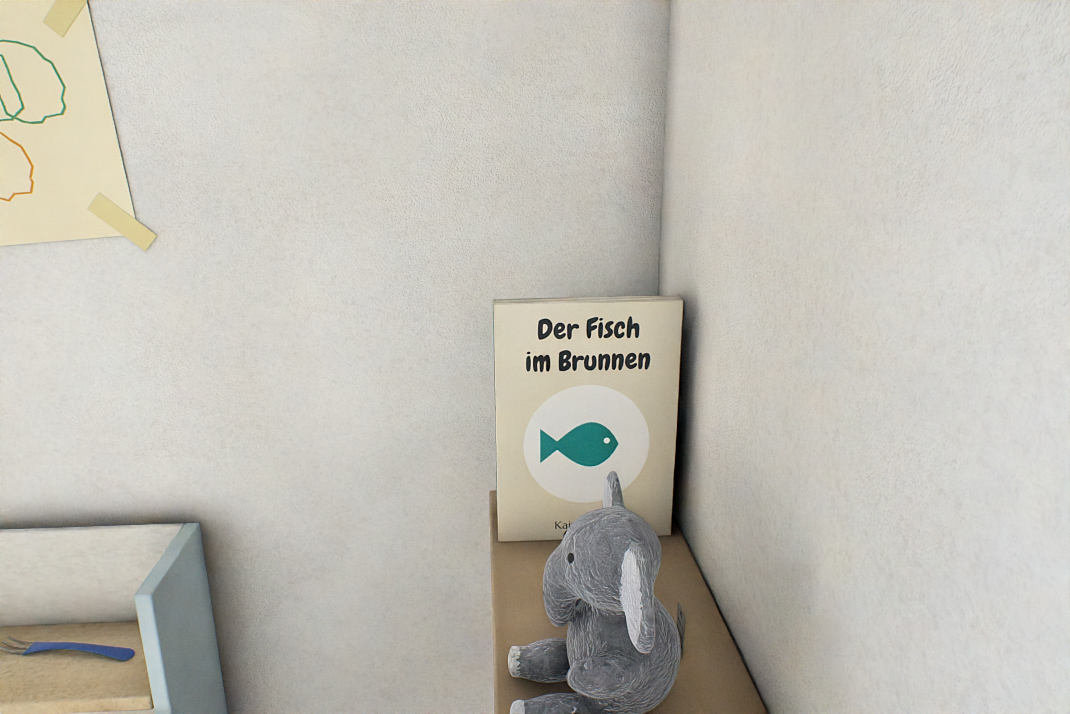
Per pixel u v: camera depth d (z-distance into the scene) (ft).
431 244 2.476
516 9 2.290
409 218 2.447
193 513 2.694
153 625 2.264
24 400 2.537
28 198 2.348
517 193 2.447
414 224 2.454
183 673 2.457
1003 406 0.865
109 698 2.333
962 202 0.930
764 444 1.615
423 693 2.976
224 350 2.532
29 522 2.664
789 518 1.490
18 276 2.420
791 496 1.478
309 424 2.626
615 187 2.461
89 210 2.370
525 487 2.197
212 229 2.417
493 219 2.466
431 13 2.278
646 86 2.378
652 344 2.097
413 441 2.669
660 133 2.422
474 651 2.935
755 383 1.661
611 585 1.434
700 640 1.828
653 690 1.505
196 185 2.376
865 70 1.156
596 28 2.320
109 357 2.514
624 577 1.413
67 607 2.659
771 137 1.536
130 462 2.624
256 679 2.908
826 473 1.322
